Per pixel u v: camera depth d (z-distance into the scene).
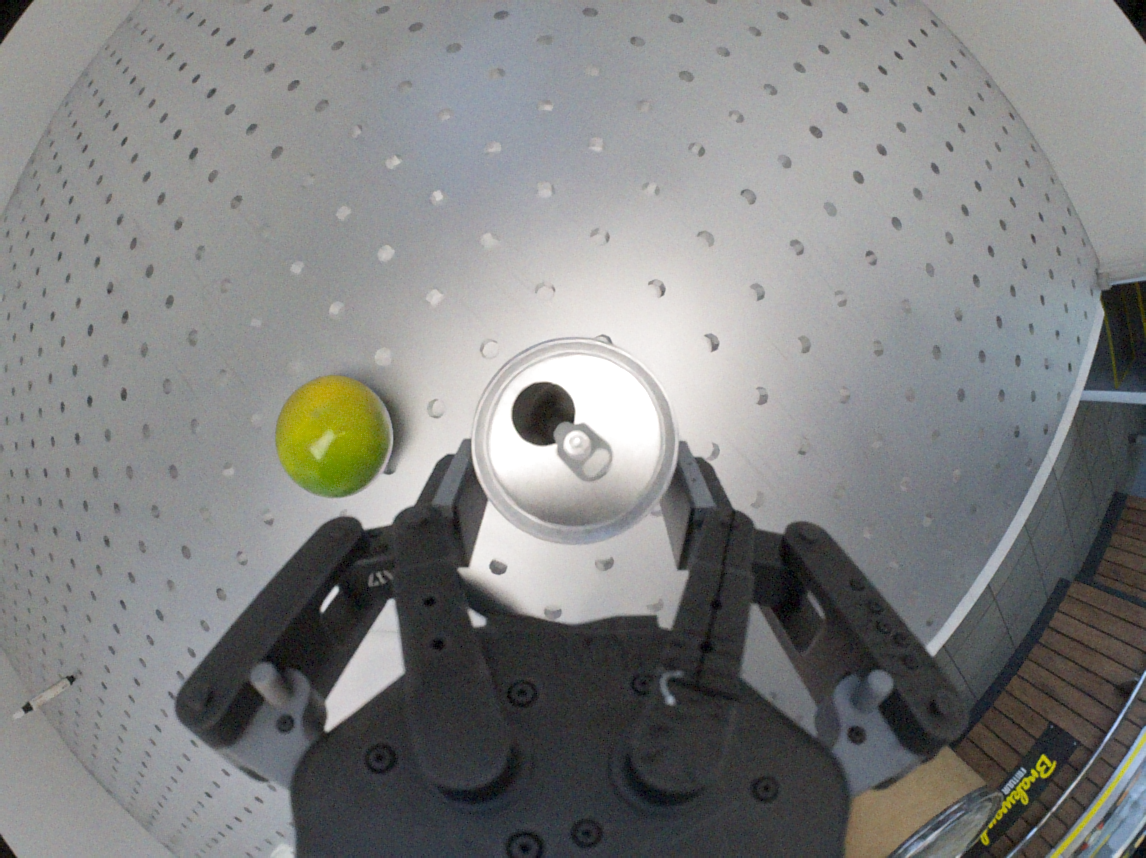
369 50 0.230
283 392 0.257
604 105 0.245
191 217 0.238
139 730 0.284
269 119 0.233
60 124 0.199
